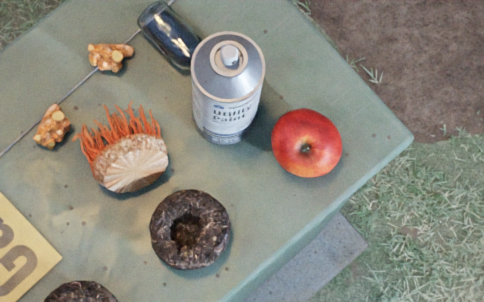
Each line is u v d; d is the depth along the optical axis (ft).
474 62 6.558
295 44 3.441
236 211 3.298
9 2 6.587
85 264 3.240
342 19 6.609
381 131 3.378
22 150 3.322
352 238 6.128
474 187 6.397
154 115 3.365
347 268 6.248
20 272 3.219
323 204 3.313
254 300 6.020
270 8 3.469
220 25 3.448
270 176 3.329
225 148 3.346
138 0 3.460
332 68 3.425
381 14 6.617
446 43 6.578
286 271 6.068
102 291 3.086
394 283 6.236
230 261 3.258
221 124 3.074
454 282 6.250
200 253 3.119
